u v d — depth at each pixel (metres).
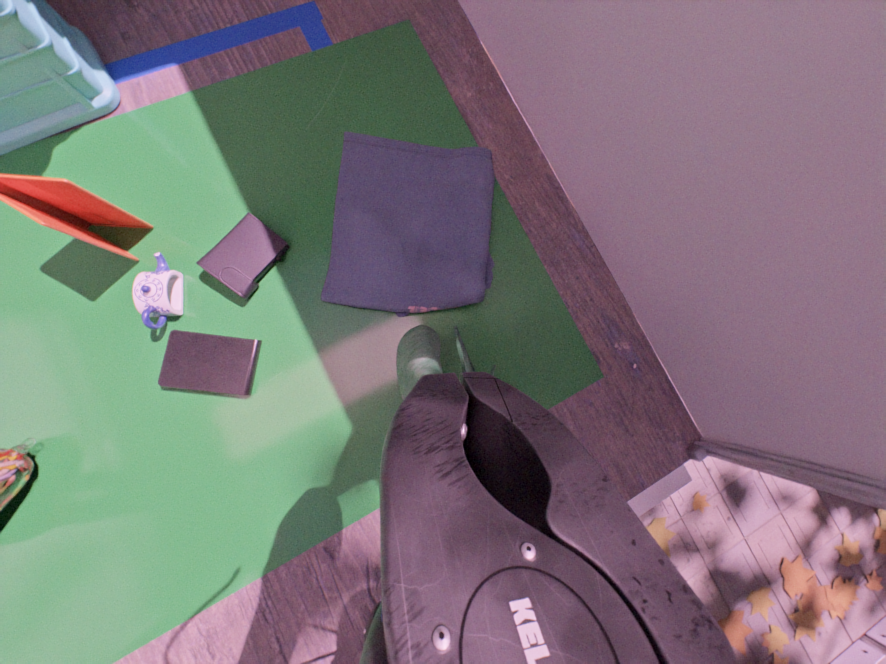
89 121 0.464
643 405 0.500
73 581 0.389
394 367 0.463
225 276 0.427
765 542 1.244
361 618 0.420
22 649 0.375
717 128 0.303
